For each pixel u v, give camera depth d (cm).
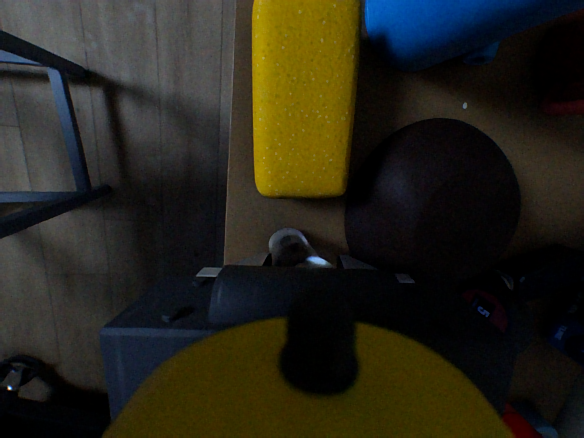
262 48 14.6
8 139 77.2
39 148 79.3
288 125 15.9
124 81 78.6
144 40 76.7
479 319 9.0
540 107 21.3
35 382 101.7
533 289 27.9
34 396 103.4
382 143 22.1
